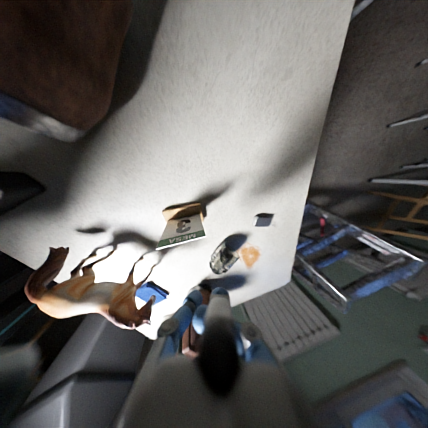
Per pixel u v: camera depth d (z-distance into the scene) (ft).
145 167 0.721
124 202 0.783
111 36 0.379
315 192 3.933
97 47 0.363
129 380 2.216
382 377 2.985
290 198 1.130
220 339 0.167
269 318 4.108
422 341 3.375
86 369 1.886
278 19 0.593
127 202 0.787
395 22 2.406
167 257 1.089
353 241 6.140
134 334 2.643
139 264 1.046
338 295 1.805
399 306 4.026
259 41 0.607
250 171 0.902
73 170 0.652
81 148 0.620
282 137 0.846
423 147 4.165
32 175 0.626
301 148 0.921
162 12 0.504
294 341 3.666
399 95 3.100
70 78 0.345
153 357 0.269
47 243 0.788
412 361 3.150
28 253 0.790
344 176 3.914
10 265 1.141
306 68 0.704
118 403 1.987
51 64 0.313
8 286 0.996
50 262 0.655
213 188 0.890
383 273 1.768
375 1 2.197
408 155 4.172
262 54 0.630
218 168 0.831
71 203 0.718
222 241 1.172
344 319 3.997
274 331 3.810
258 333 0.322
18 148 0.575
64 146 0.604
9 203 0.589
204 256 1.206
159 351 0.280
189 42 0.553
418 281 4.194
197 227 0.680
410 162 4.360
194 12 0.522
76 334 2.501
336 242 5.795
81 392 1.755
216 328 0.181
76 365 1.888
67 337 4.136
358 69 2.602
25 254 0.788
